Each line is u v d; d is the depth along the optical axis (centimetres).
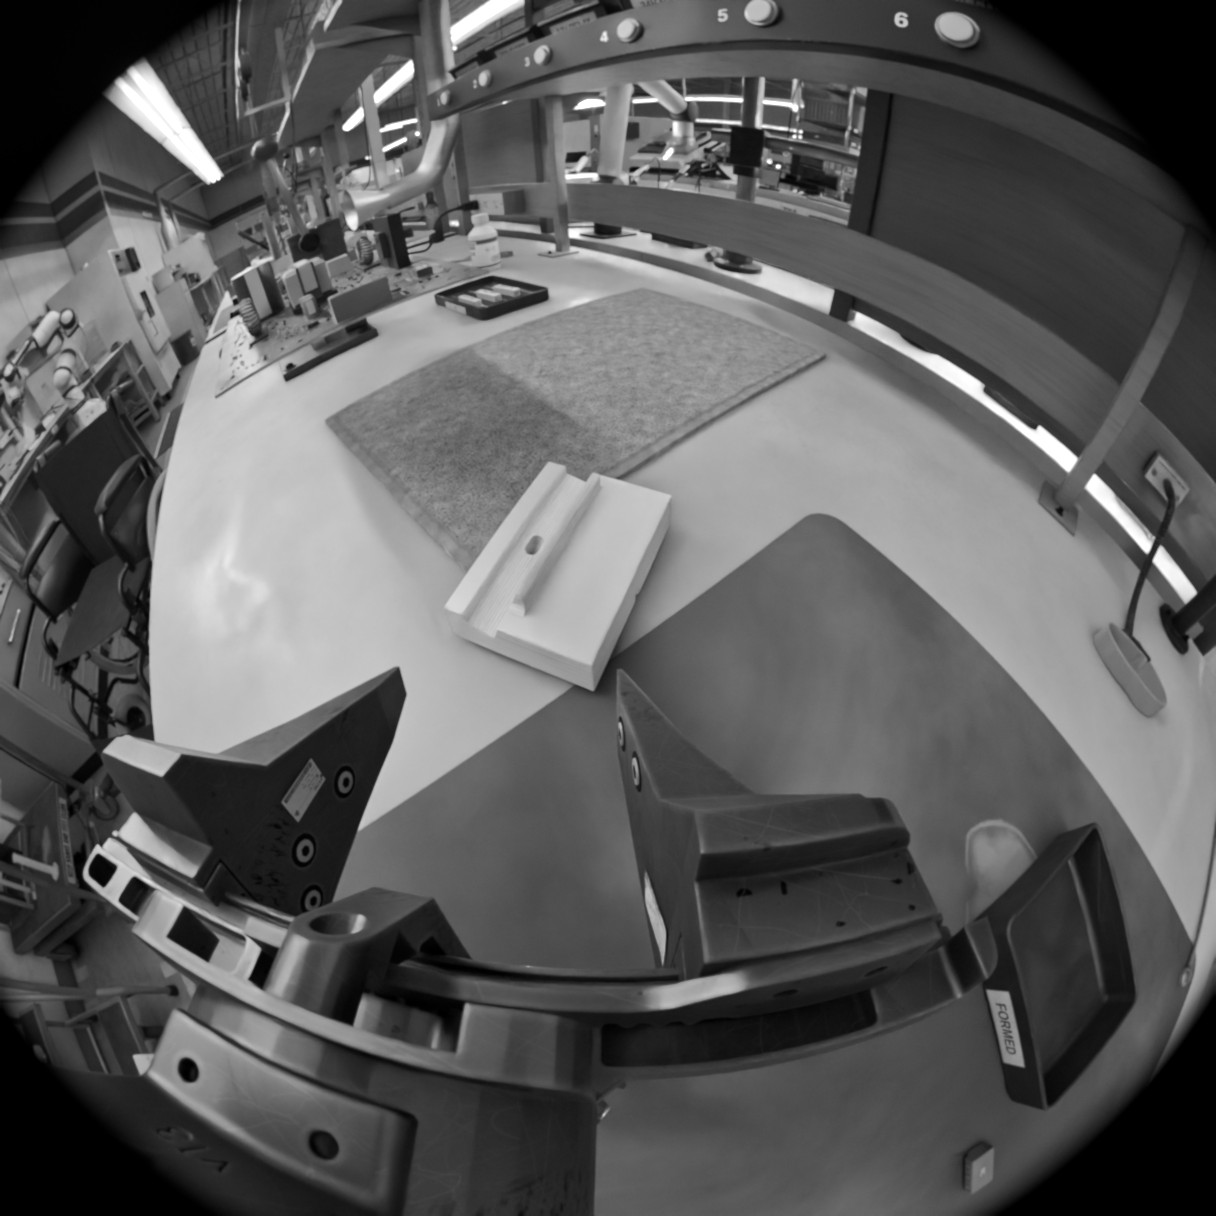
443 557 25.2
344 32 31.8
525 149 65.7
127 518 75.5
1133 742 15.7
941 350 39.6
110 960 55.1
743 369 36.4
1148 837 11.8
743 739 18.9
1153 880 9.9
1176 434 17.1
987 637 21.2
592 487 22.3
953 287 28.7
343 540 26.4
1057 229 17.4
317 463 31.6
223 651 21.9
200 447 37.0
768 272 60.5
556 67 20.5
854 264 36.1
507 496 27.2
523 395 34.1
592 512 22.7
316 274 18.0
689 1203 6.7
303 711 19.9
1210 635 19.9
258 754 7.3
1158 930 7.7
